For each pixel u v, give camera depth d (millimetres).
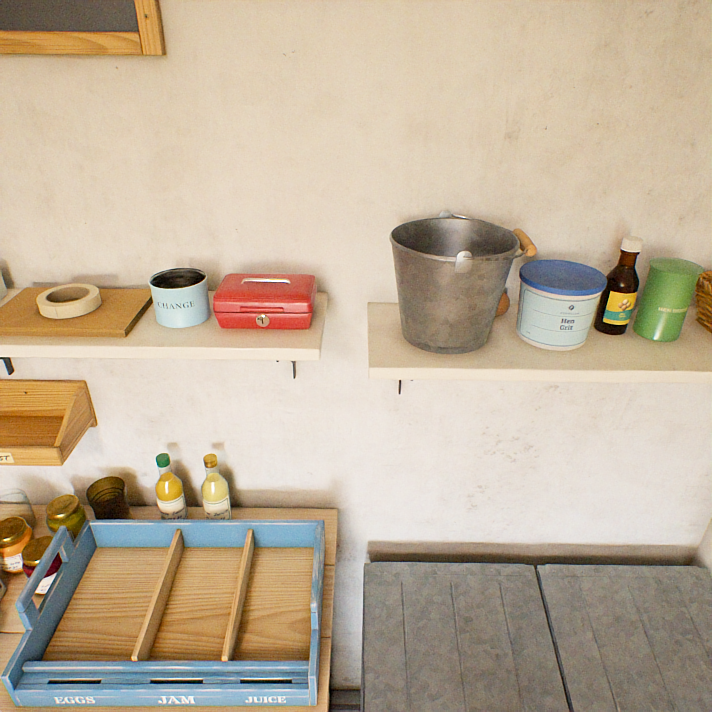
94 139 914
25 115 897
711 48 839
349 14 822
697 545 1377
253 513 1293
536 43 838
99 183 950
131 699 910
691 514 1324
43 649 982
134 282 1041
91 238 999
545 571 1272
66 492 1311
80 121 901
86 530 1140
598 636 1164
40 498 1321
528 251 823
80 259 1019
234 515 1287
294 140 912
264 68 859
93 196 961
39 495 1316
